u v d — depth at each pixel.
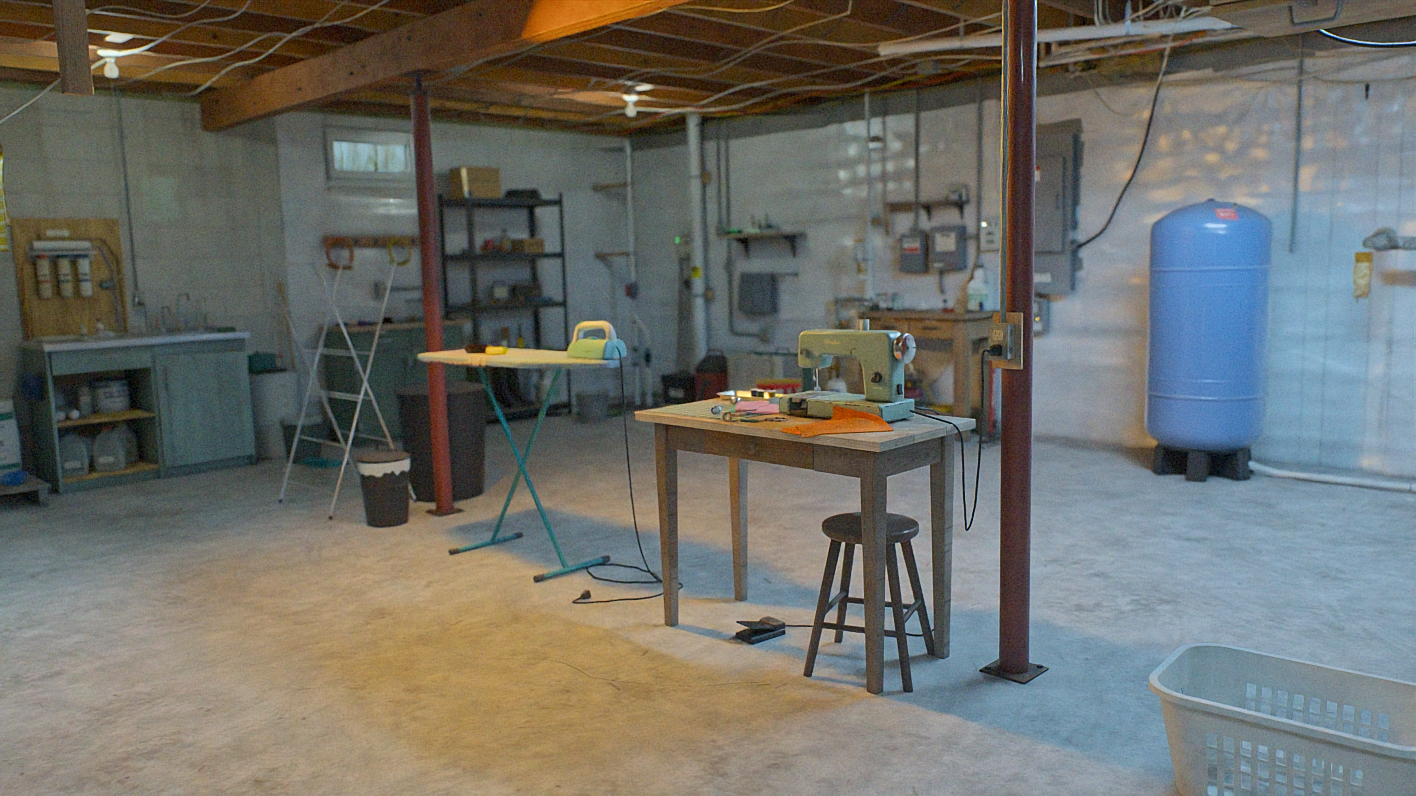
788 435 3.063
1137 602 3.727
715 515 5.169
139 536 5.079
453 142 8.332
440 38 4.857
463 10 4.702
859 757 2.635
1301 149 5.765
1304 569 4.049
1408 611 3.559
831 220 8.085
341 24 5.019
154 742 2.833
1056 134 6.649
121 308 6.703
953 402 6.987
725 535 4.790
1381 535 4.485
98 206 6.590
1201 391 5.493
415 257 8.166
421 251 5.205
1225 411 5.471
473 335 8.114
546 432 7.871
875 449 2.847
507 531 4.974
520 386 8.697
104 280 6.623
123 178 6.680
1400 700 2.344
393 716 2.955
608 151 9.462
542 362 4.030
